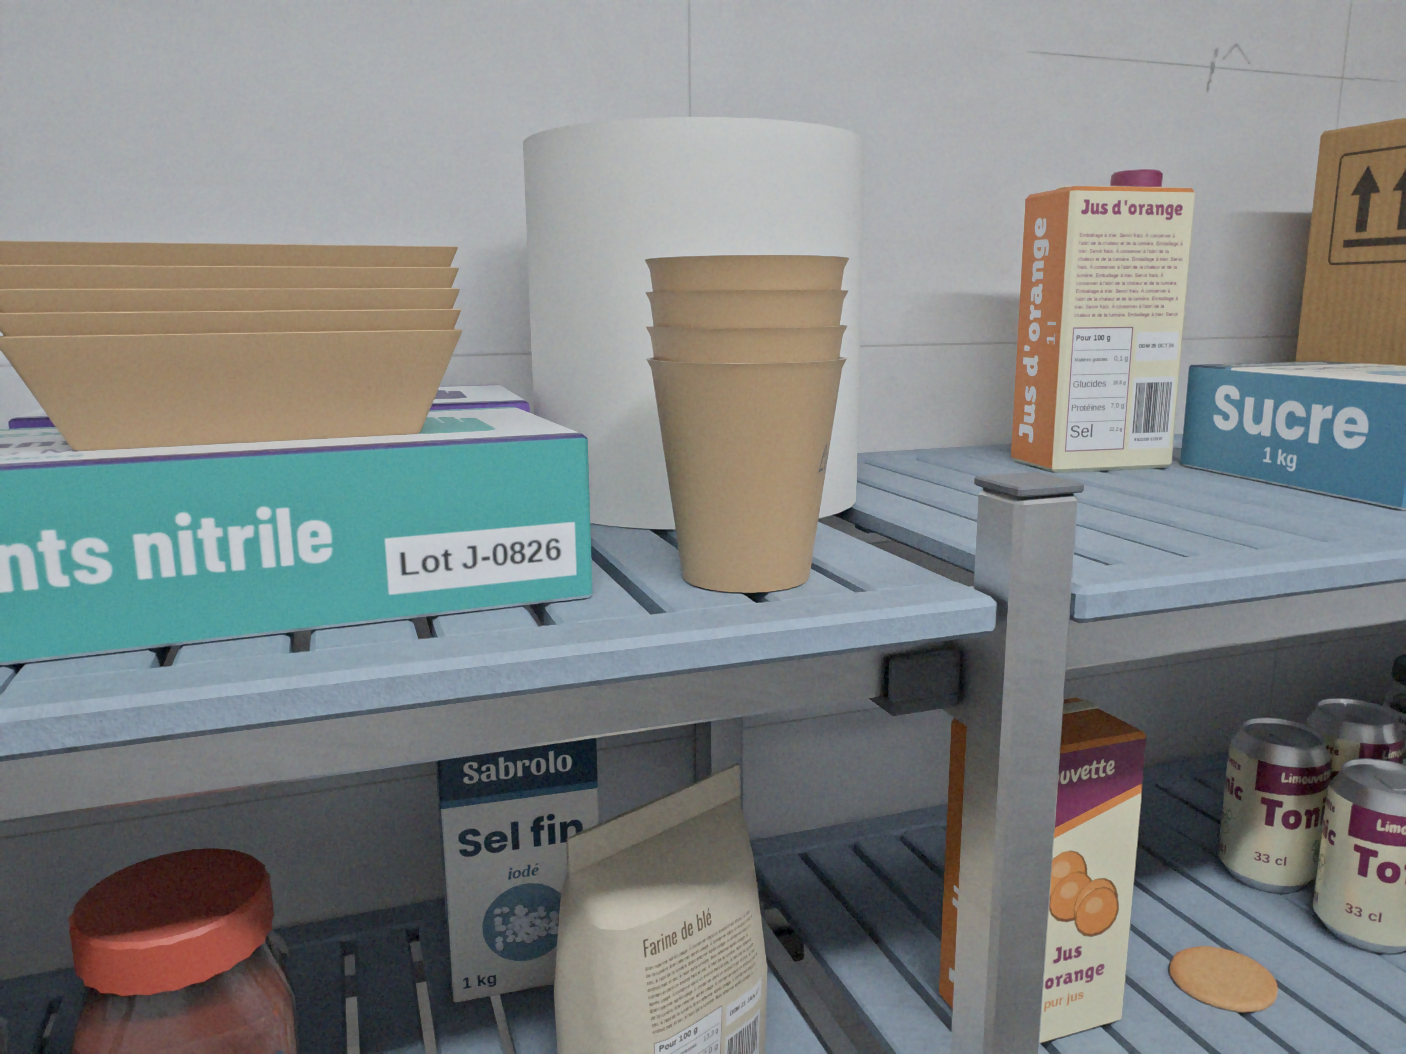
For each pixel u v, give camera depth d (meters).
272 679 0.330
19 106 0.605
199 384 0.369
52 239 0.623
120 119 0.623
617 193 0.514
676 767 0.833
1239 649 1.012
